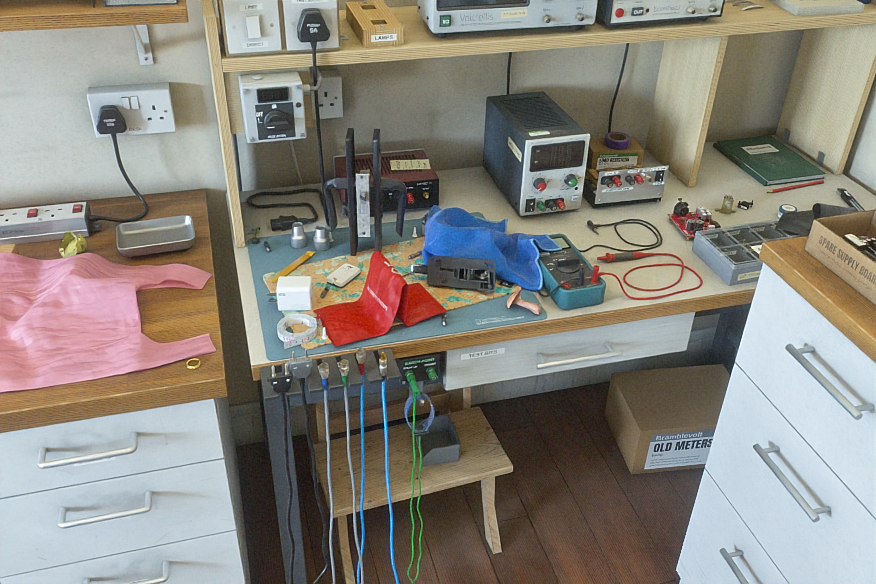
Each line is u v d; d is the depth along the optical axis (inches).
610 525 78.27
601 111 75.93
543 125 65.12
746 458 57.52
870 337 44.31
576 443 86.96
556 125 65.31
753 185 72.11
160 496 54.11
